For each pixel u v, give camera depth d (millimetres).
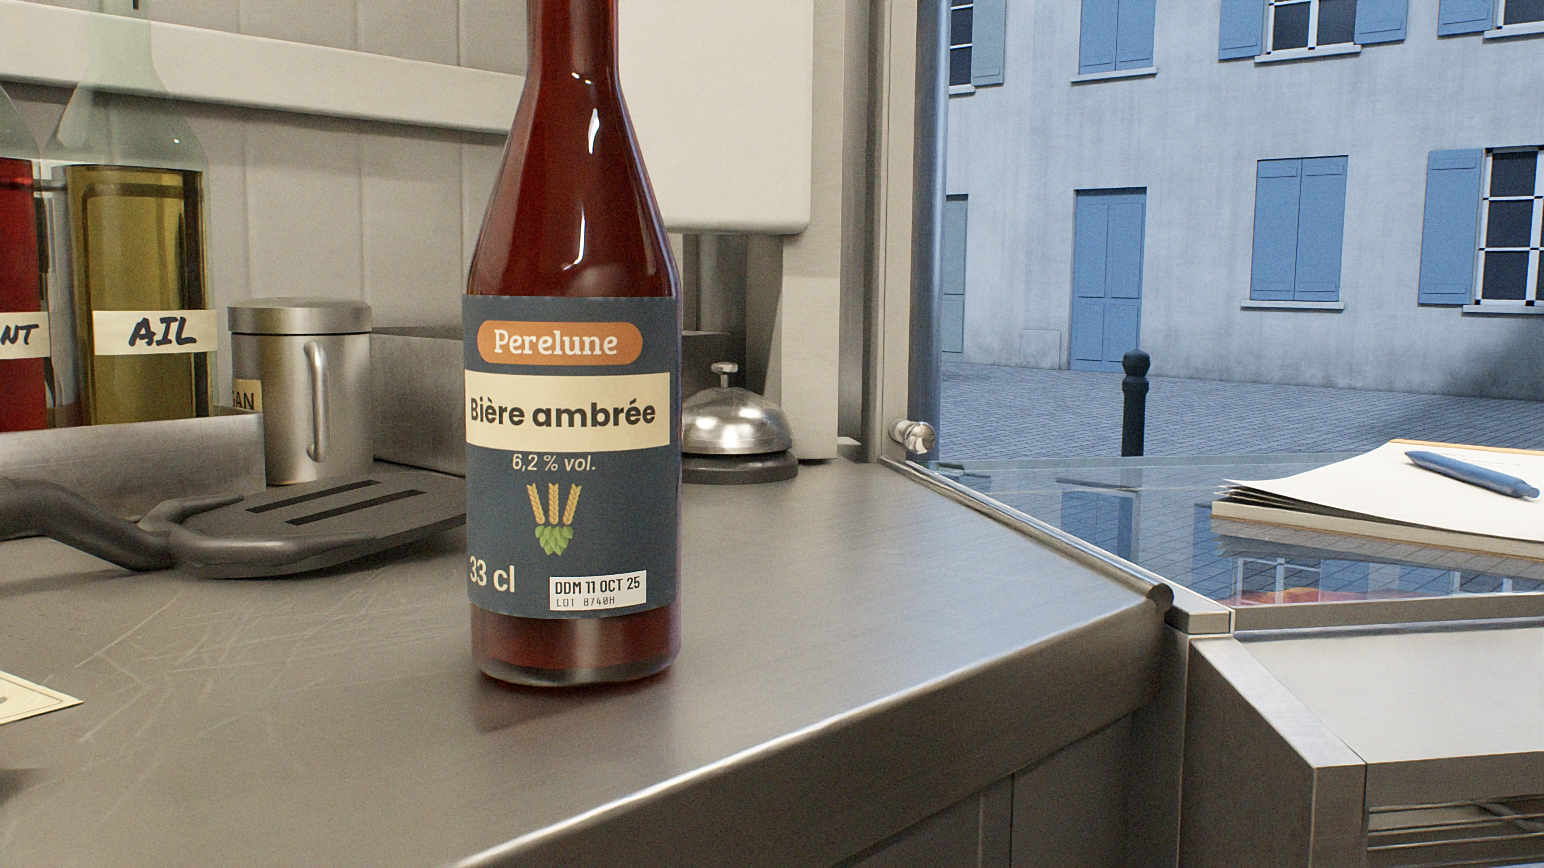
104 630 403
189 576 474
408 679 358
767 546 536
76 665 367
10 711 327
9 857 249
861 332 872
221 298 777
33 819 266
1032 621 425
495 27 902
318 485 582
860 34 847
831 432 769
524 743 310
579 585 338
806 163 726
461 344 693
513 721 325
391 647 388
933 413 939
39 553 509
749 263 848
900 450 784
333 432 675
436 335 873
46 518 451
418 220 870
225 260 776
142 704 335
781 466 705
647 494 345
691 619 422
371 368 757
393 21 844
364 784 285
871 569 497
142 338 575
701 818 295
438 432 715
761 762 308
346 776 289
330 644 390
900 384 779
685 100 707
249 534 506
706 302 871
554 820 267
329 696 343
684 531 565
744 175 719
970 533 568
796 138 722
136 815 268
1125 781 475
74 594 446
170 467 575
